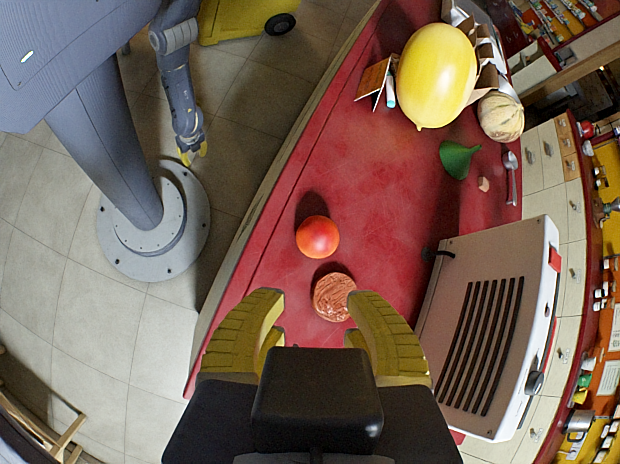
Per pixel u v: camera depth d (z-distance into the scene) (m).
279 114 1.484
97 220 1.044
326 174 0.454
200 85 1.360
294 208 0.427
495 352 0.284
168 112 1.279
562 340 0.998
